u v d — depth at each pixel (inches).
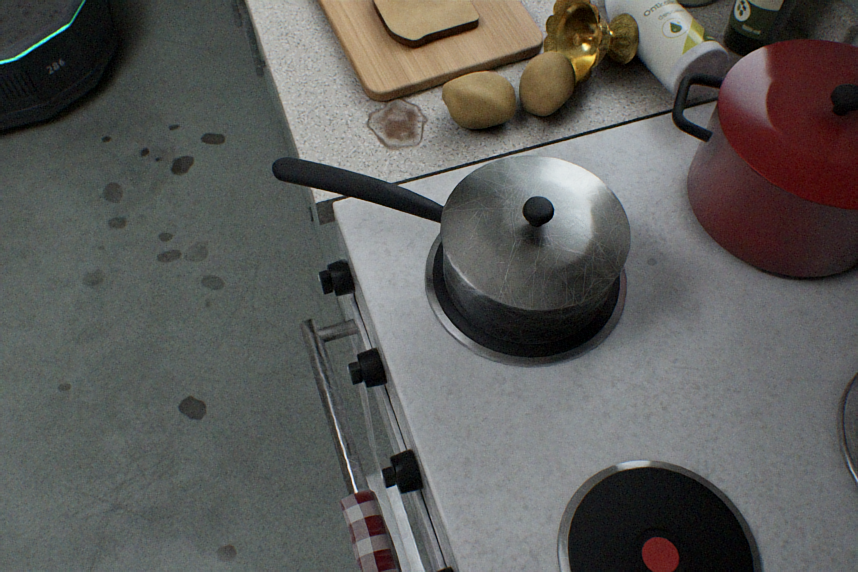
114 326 70.82
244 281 73.05
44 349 69.74
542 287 26.63
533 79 33.98
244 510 62.43
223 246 75.03
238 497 62.95
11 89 77.07
